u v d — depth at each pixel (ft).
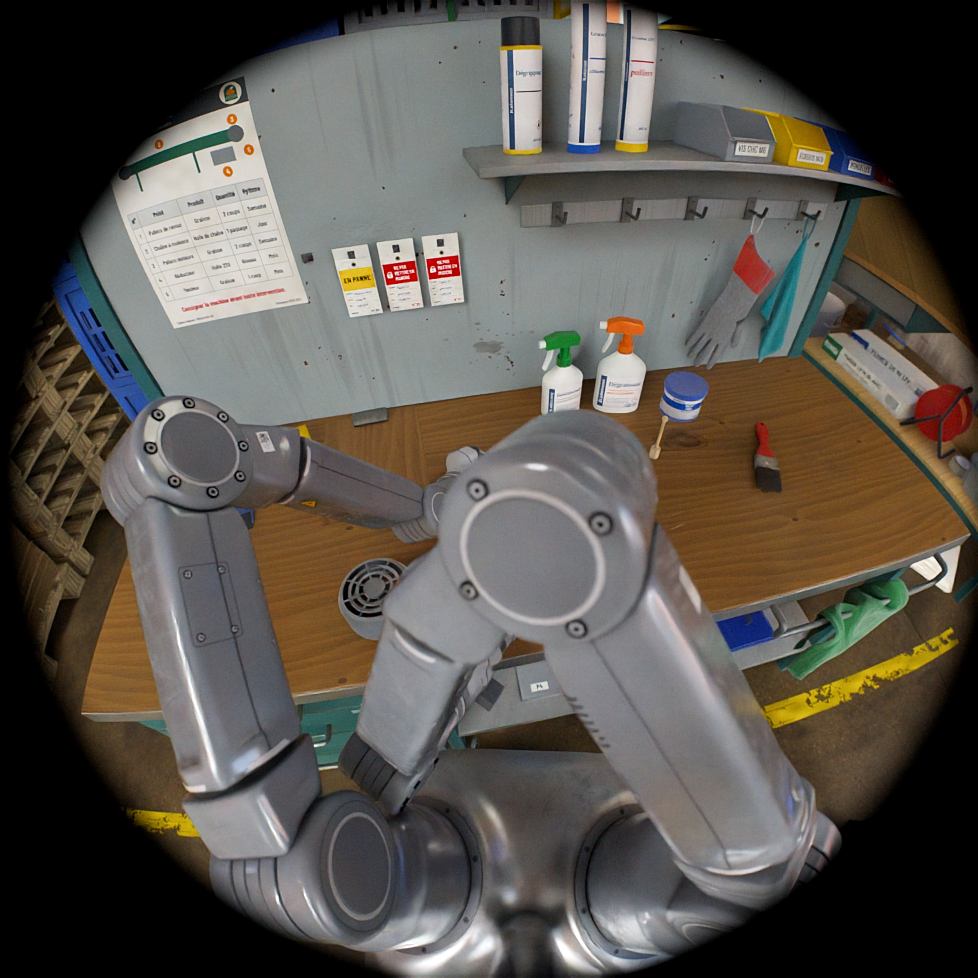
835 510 2.719
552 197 2.644
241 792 0.815
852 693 4.401
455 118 2.230
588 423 0.692
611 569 0.556
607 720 0.685
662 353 3.705
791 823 0.677
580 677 0.673
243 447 1.127
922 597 5.083
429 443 3.301
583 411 0.757
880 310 5.738
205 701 0.847
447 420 3.477
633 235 2.910
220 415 1.098
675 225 2.897
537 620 0.630
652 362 3.758
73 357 5.935
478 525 0.602
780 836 0.654
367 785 1.132
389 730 0.989
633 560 0.543
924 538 2.522
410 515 1.717
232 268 2.570
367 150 2.267
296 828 0.858
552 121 2.318
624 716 0.668
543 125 2.328
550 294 3.137
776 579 2.411
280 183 2.290
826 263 3.263
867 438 3.175
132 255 2.341
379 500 1.594
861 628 2.704
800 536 2.599
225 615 0.954
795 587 2.368
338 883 0.824
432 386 3.530
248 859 0.829
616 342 3.543
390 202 2.500
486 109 2.221
